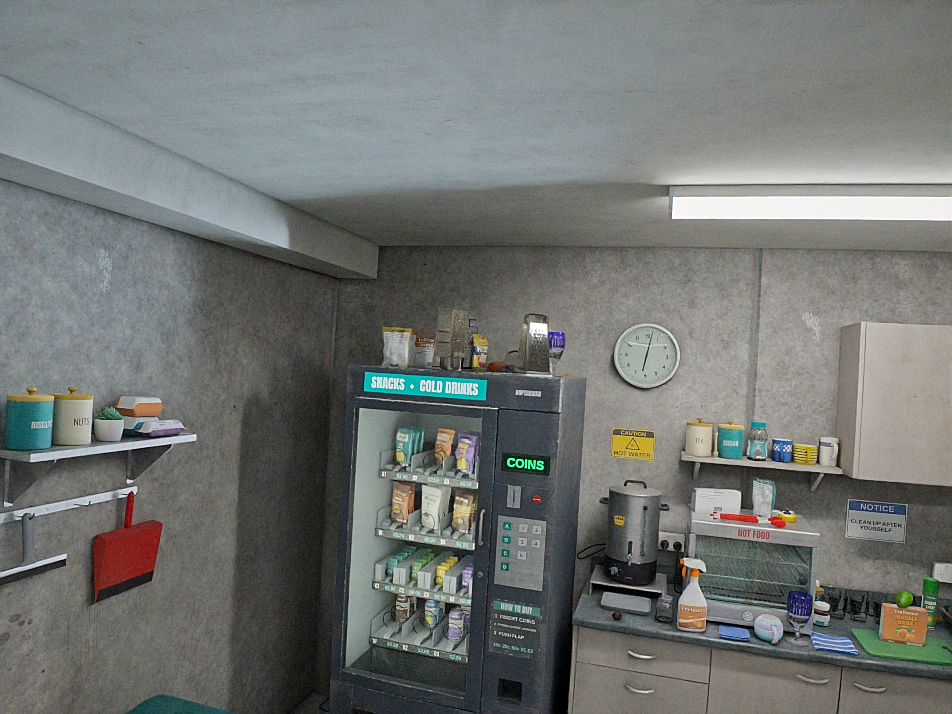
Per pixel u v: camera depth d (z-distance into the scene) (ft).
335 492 11.164
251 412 9.107
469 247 10.580
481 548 7.661
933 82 3.852
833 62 3.733
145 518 7.252
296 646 10.563
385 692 7.983
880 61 3.665
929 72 3.733
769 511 8.214
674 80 4.151
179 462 7.752
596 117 4.866
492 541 7.624
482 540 7.660
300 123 5.354
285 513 10.079
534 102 4.662
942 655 7.079
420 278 10.816
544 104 4.687
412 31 3.734
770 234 8.333
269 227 7.966
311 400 10.673
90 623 6.543
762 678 7.365
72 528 6.300
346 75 4.381
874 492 8.737
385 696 7.967
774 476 9.129
